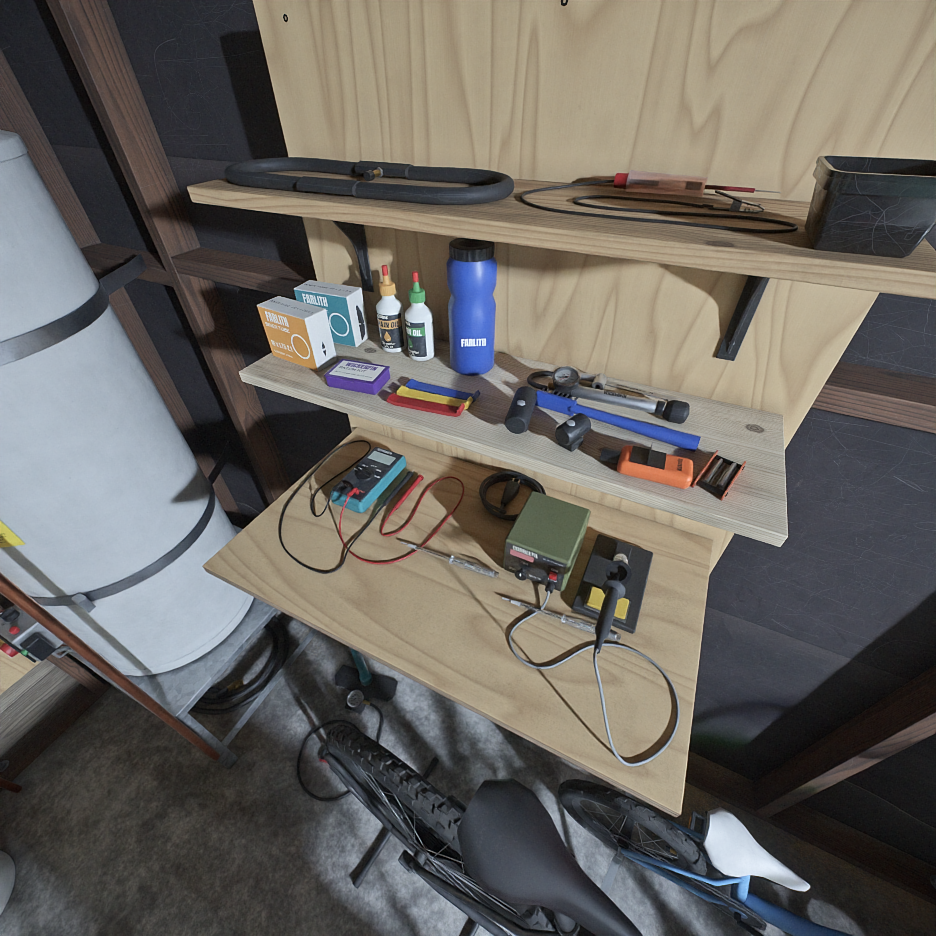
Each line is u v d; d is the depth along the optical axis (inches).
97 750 63.26
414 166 23.54
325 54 24.51
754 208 18.60
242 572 30.96
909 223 13.02
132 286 53.20
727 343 24.20
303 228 37.26
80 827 56.85
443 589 29.80
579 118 21.27
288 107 27.23
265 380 28.68
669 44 18.47
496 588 29.82
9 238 28.64
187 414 66.19
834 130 17.89
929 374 24.66
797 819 55.55
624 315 25.86
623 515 34.52
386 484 36.40
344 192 20.44
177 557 46.06
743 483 21.18
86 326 34.03
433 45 22.08
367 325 34.50
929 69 15.99
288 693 68.76
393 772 36.52
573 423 22.09
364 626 27.89
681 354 25.77
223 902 51.61
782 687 45.27
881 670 38.44
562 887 23.38
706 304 23.65
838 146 18.10
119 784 60.22
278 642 74.88
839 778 44.48
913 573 31.95
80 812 57.99
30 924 50.43
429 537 33.10
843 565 34.01
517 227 17.22
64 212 47.11
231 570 31.09
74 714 65.68
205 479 51.60
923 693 35.91
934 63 15.86
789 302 21.99
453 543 32.66
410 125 24.78
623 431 24.26
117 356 37.34
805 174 19.02
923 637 34.71
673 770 22.06
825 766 45.21
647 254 15.82
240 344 50.71
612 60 19.53
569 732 23.36
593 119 21.06
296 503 35.81
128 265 41.10
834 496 31.11
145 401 40.54
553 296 27.04
